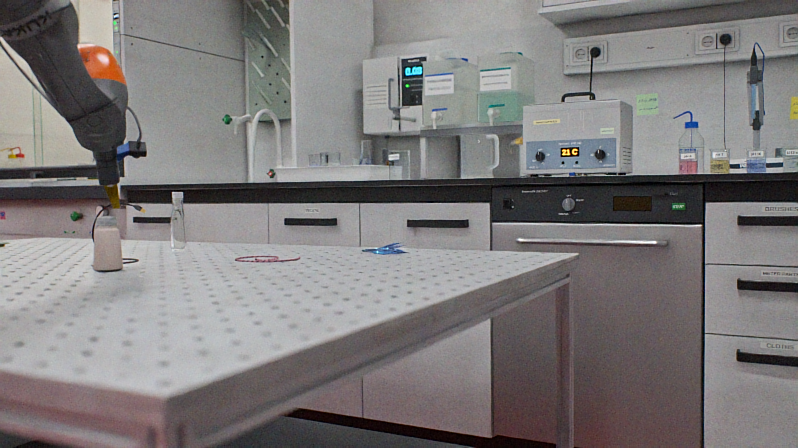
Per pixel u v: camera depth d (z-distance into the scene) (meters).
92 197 3.004
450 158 3.093
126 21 2.950
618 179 2.011
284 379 0.707
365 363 0.876
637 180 1.988
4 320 0.913
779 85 2.505
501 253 1.745
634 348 2.035
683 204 1.954
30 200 3.267
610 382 2.071
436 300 1.029
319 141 2.893
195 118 3.297
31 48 1.284
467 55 3.036
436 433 2.417
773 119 2.518
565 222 2.144
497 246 2.211
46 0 1.254
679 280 1.971
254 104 3.541
